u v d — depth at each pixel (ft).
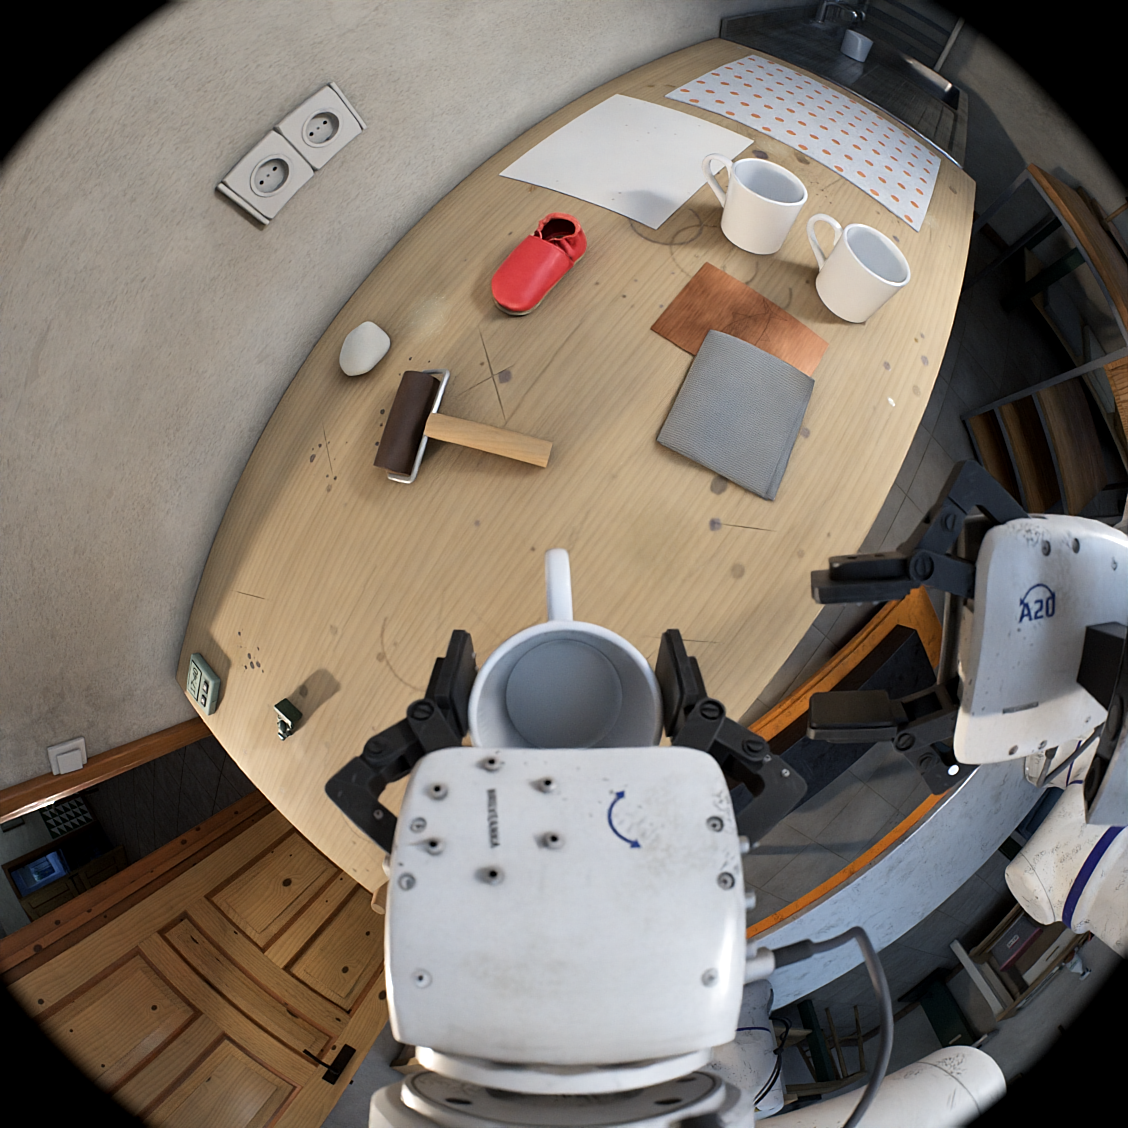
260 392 1.329
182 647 1.617
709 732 0.439
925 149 0.795
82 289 0.374
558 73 0.954
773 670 1.203
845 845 3.851
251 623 1.505
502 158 1.249
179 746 1.852
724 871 0.278
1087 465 1.702
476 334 1.300
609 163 1.178
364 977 2.791
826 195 1.035
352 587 1.407
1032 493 2.527
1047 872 0.447
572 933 0.236
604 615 1.278
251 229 0.772
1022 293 2.309
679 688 0.493
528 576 1.308
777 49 0.879
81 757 0.983
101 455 0.767
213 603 1.548
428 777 0.374
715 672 1.233
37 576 0.631
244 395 1.262
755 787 0.416
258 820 3.961
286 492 1.444
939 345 1.014
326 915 3.301
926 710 0.425
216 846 3.128
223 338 0.999
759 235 1.013
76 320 0.417
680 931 0.233
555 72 0.940
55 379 0.449
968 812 1.155
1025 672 0.261
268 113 0.439
